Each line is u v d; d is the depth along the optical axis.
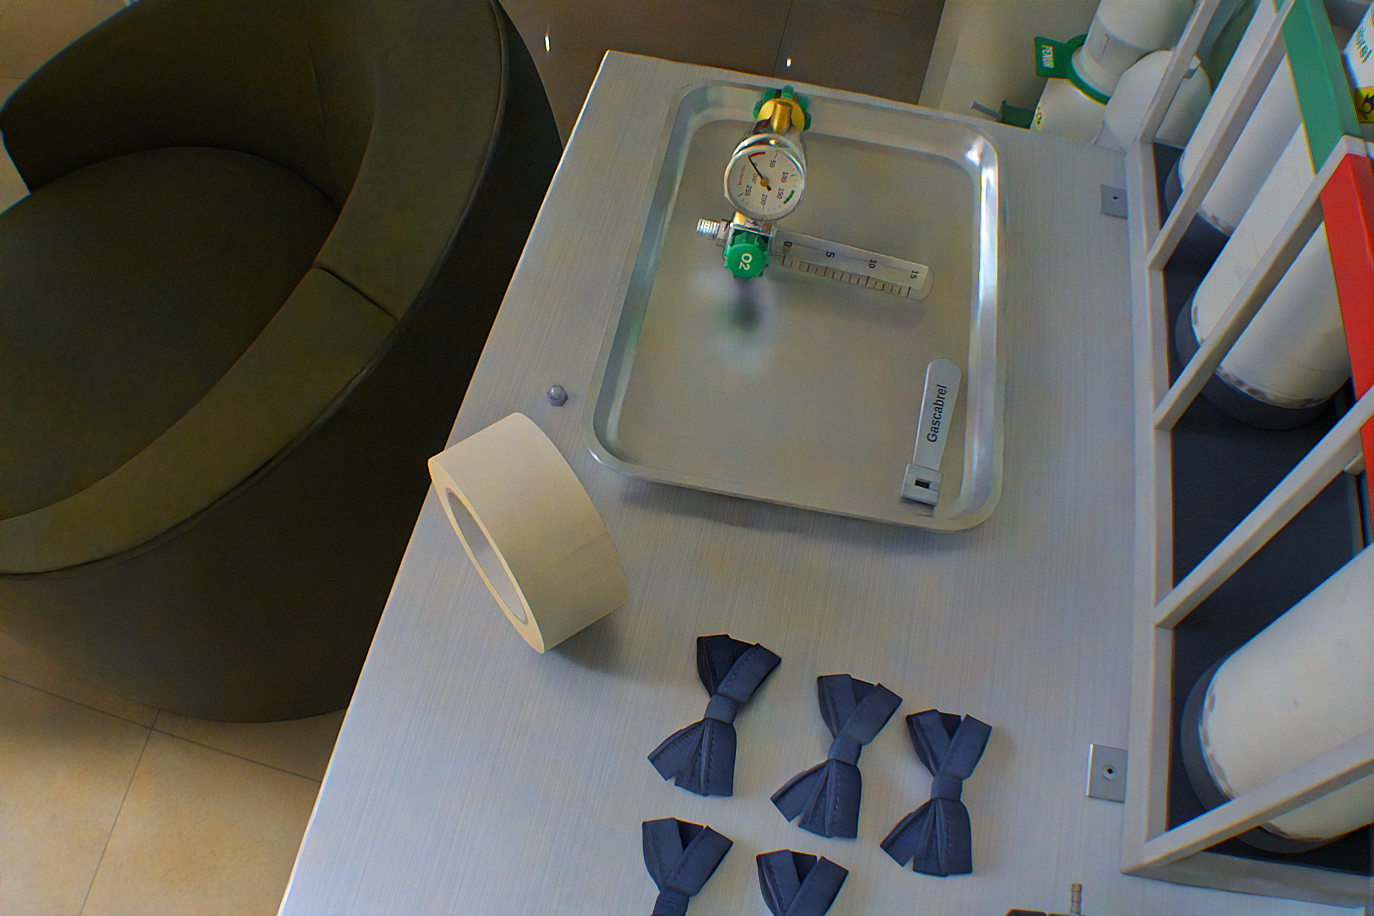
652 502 0.637
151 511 0.900
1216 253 0.701
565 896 0.520
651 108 0.813
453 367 0.975
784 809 0.545
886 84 2.100
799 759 0.560
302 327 0.917
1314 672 0.416
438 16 1.049
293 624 1.052
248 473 0.897
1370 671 0.379
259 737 1.397
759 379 0.683
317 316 0.918
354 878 0.521
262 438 0.897
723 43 2.151
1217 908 0.517
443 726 0.564
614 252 0.736
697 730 0.559
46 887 1.272
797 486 0.644
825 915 0.518
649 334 0.700
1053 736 0.568
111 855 1.301
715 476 0.647
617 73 0.834
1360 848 0.499
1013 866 0.531
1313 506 0.607
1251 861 0.501
